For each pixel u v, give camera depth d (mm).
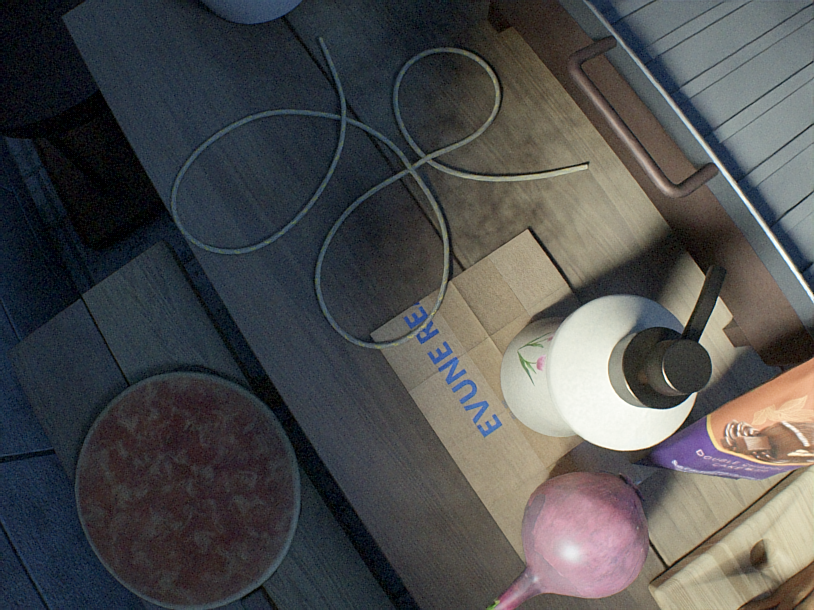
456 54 388
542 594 334
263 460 613
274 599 607
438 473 346
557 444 344
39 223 1117
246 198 373
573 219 370
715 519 340
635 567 274
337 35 391
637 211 371
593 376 218
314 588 609
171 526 603
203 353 649
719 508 341
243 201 372
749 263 276
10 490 604
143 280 662
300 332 359
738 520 333
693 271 365
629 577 274
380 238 368
